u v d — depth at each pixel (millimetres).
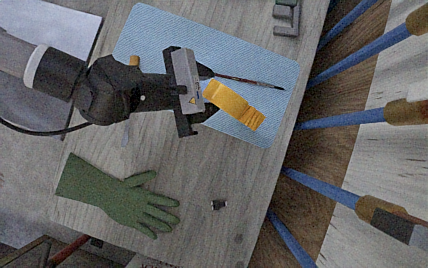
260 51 648
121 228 640
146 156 645
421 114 278
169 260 639
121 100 351
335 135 650
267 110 645
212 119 644
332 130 677
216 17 654
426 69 361
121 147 620
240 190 644
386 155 397
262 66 647
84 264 1369
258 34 653
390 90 437
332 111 714
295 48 653
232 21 654
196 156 646
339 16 881
